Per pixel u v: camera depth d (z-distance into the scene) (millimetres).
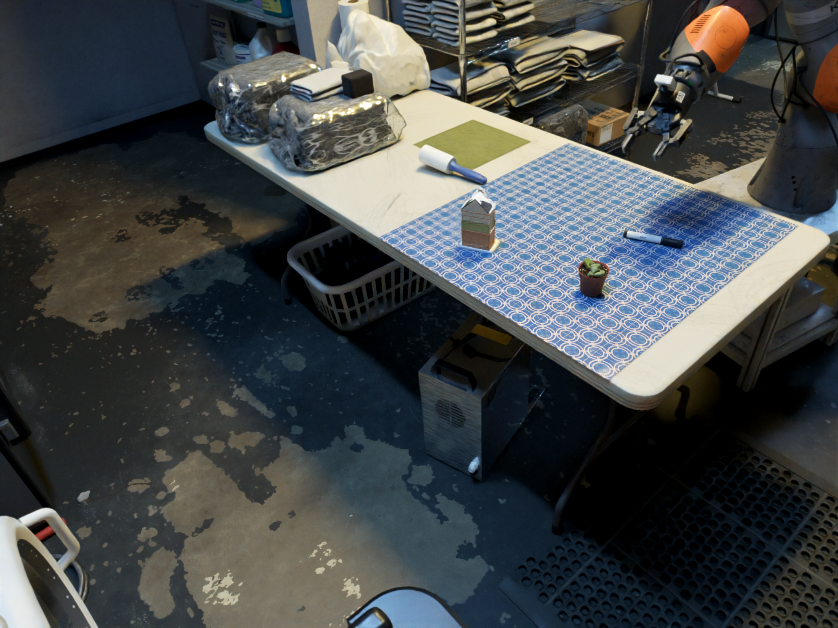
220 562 1729
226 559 1735
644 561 1656
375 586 1649
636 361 1196
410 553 1715
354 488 1888
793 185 1807
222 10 3530
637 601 1564
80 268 2913
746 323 1296
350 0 2356
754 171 2038
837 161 1788
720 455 1887
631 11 3599
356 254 2478
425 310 2520
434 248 1533
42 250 3057
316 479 1922
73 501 1914
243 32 3456
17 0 3483
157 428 2122
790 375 2131
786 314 2043
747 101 3914
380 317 2496
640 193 1676
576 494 1825
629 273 1408
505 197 1704
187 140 3981
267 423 2109
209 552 1754
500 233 1567
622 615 1543
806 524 1695
